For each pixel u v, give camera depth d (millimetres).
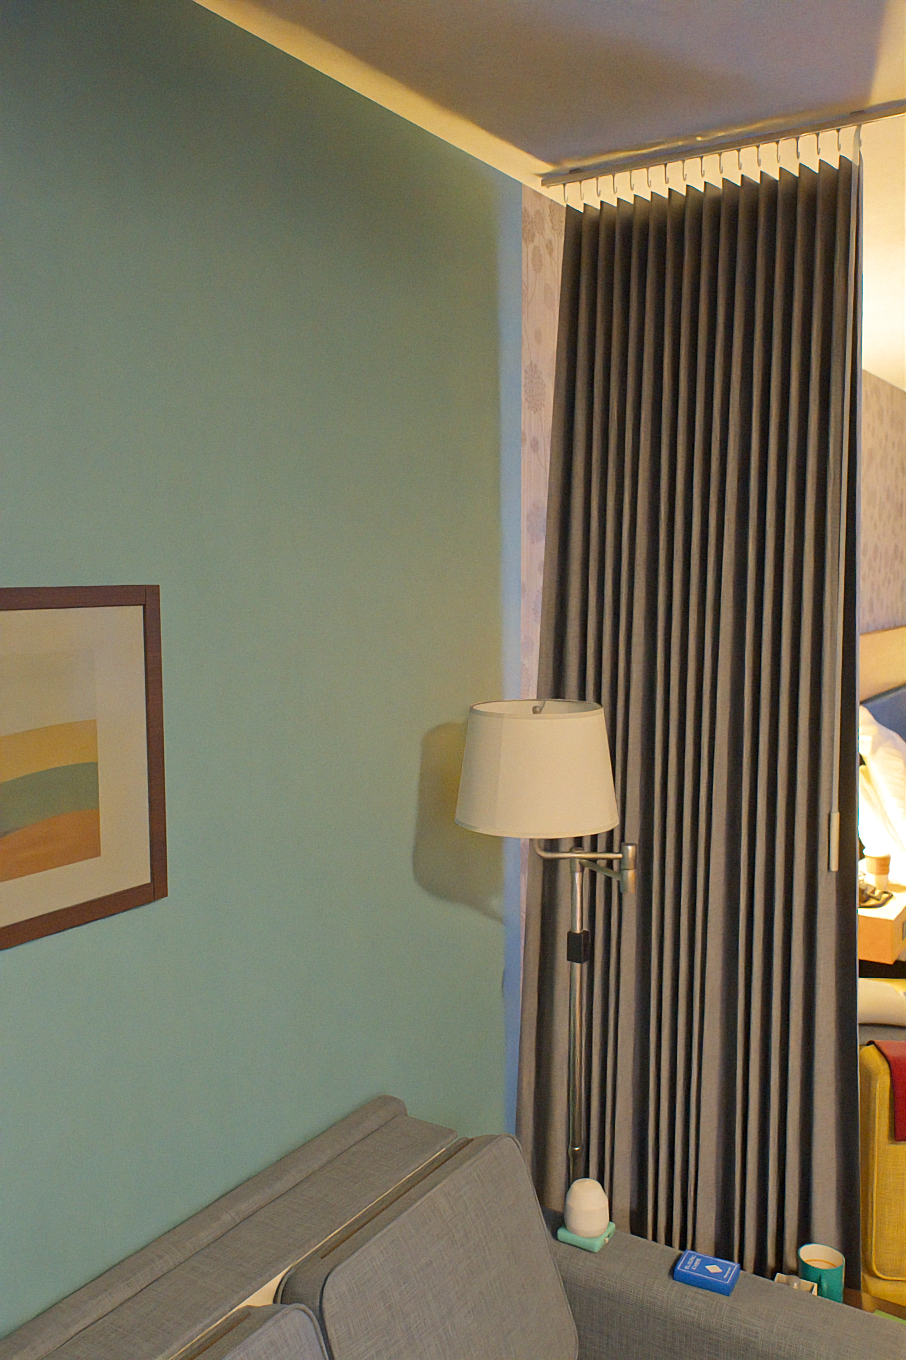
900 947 3922
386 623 2187
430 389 2270
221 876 1851
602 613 2534
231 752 1856
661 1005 2506
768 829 2363
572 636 2532
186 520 1750
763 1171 2429
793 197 2294
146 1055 1737
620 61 1922
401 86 2017
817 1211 2315
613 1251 2056
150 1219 1762
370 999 2203
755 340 2289
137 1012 1718
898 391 5489
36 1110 1577
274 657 1930
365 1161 1957
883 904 3954
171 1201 1796
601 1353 2009
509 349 2512
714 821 2380
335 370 2026
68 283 1554
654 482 2462
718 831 2389
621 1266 2014
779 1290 1948
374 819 2186
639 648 2465
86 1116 1649
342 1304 1622
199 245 1746
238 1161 1918
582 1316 2022
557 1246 2074
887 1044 2485
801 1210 2383
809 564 2267
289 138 1900
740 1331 1877
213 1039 1854
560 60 1917
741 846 2346
